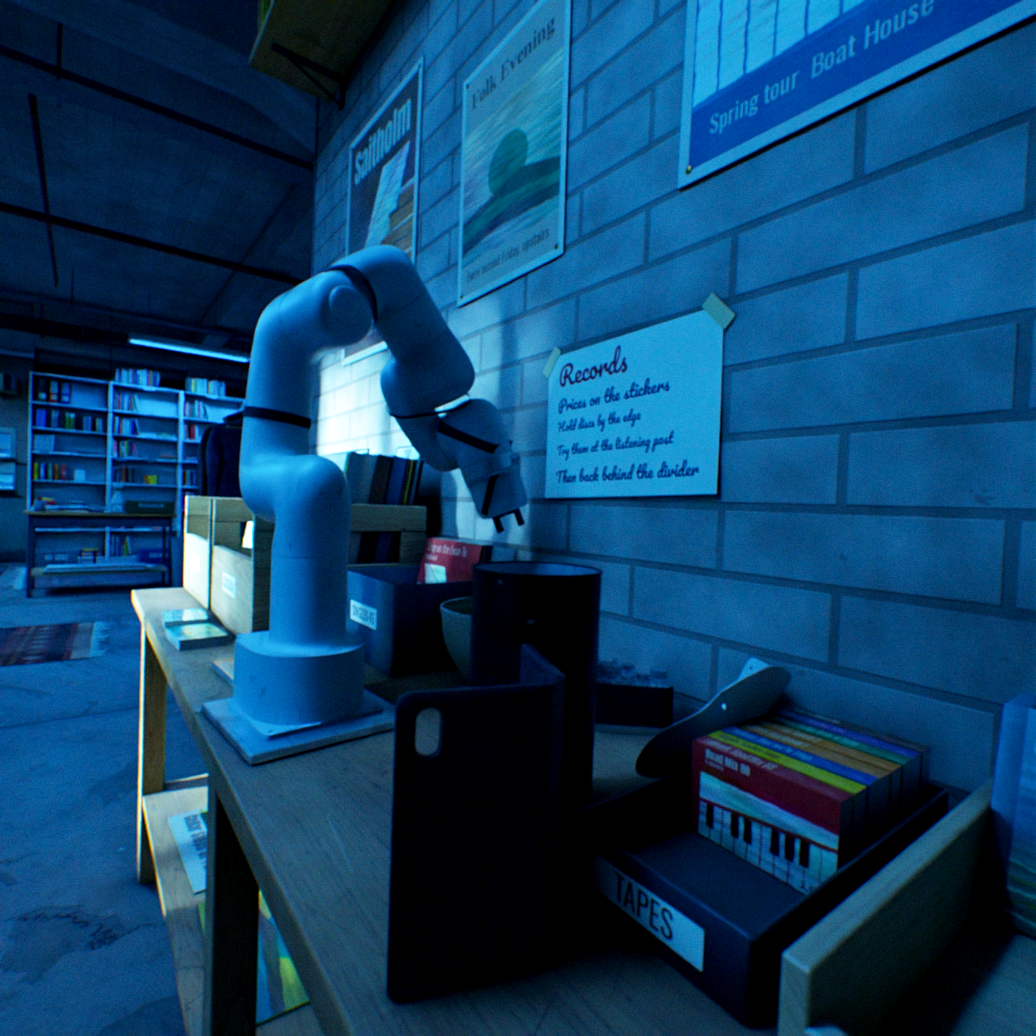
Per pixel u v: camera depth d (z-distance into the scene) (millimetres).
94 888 1400
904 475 494
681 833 435
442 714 284
